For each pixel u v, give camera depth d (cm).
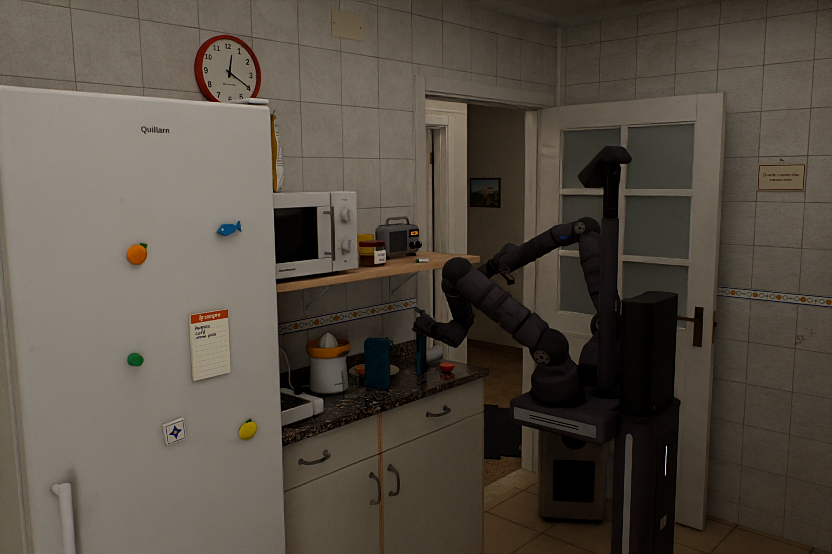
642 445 203.6
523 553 321.2
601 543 329.3
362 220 289.1
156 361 155.2
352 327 290.1
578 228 251.0
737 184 329.3
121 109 144.8
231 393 170.1
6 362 139.5
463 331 246.8
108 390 147.9
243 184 167.5
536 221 390.7
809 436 320.1
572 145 367.3
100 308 145.2
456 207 539.4
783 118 313.4
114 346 148.0
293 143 260.6
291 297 266.0
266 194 172.5
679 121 325.4
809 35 303.2
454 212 538.1
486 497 377.5
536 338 207.4
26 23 192.2
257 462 177.4
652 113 333.9
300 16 258.0
